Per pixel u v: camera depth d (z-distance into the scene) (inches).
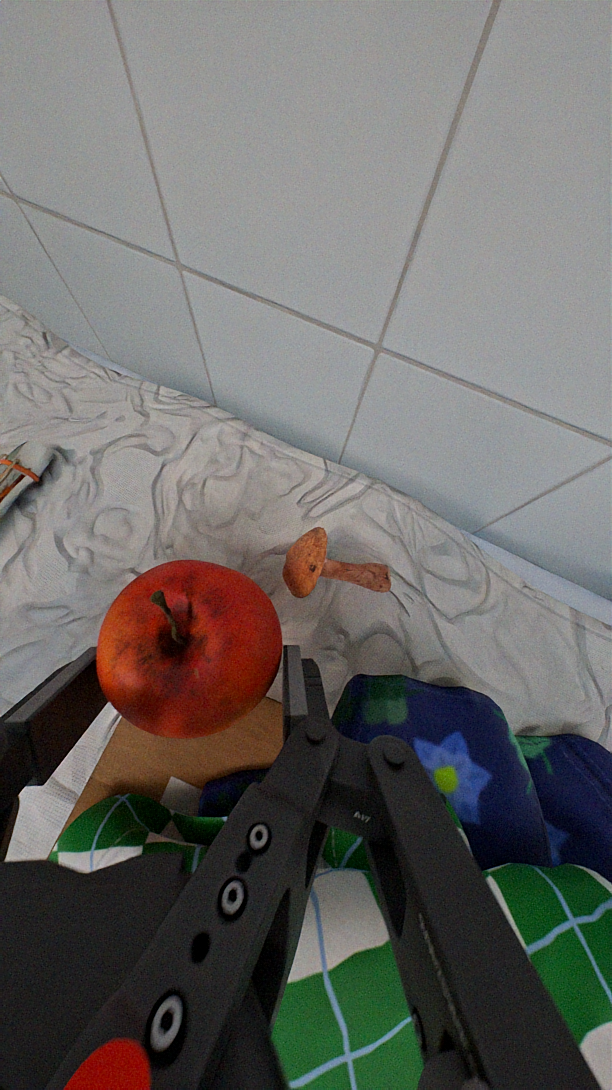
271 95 5.76
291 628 5.67
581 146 4.65
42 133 8.42
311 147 6.08
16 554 5.89
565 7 3.90
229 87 5.94
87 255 11.36
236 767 4.67
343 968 2.86
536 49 4.21
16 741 2.82
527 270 6.06
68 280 13.07
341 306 8.41
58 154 8.69
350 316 8.52
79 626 5.46
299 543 5.46
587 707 5.45
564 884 3.44
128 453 6.92
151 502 6.49
